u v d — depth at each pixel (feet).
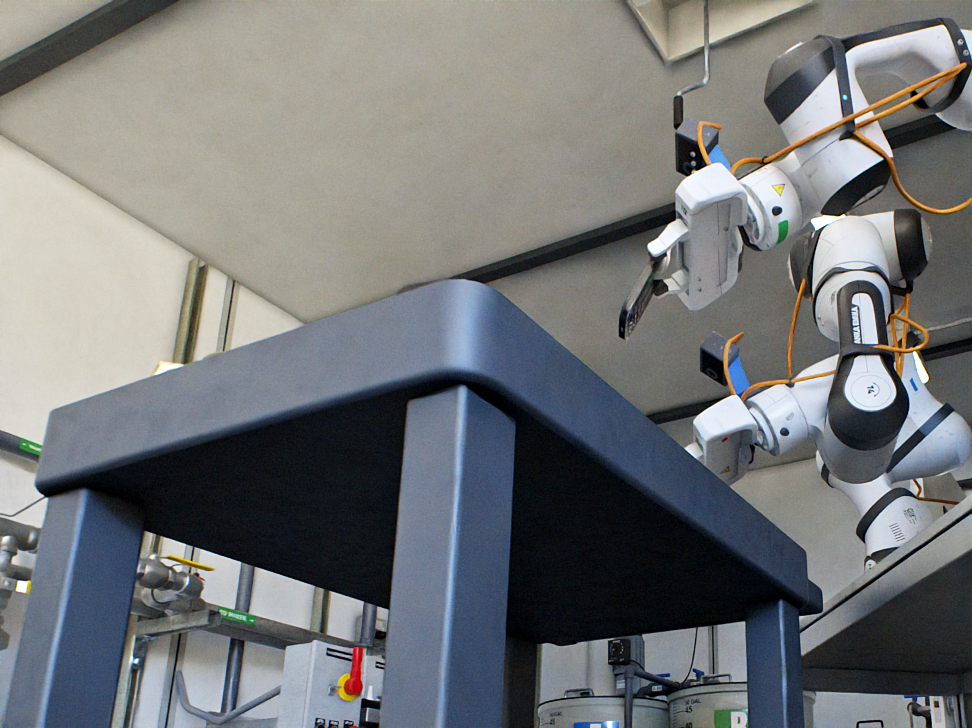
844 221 4.596
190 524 2.882
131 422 2.473
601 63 8.099
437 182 9.462
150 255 10.050
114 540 2.635
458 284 2.090
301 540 3.024
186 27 7.729
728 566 3.308
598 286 11.112
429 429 2.061
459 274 10.876
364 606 11.518
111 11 7.485
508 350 2.133
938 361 12.807
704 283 4.014
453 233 10.204
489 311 2.100
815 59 3.499
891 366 4.014
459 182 9.463
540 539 3.027
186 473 2.521
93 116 8.621
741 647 15.372
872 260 4.482
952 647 5.021
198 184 9.468
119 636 2.608
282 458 2.434
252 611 10.545
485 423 2.099
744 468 4.493
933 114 8.660
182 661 9.694
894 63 3.795
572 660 16.149
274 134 8.842
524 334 2.202
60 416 2.632
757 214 3.838
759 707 3.597
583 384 2.414
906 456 5.214
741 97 8.461
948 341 12.332
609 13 7.632
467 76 8.220
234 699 9.831
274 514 2.807
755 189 3.806
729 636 15.520
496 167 9.267
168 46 7.903
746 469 4.525
